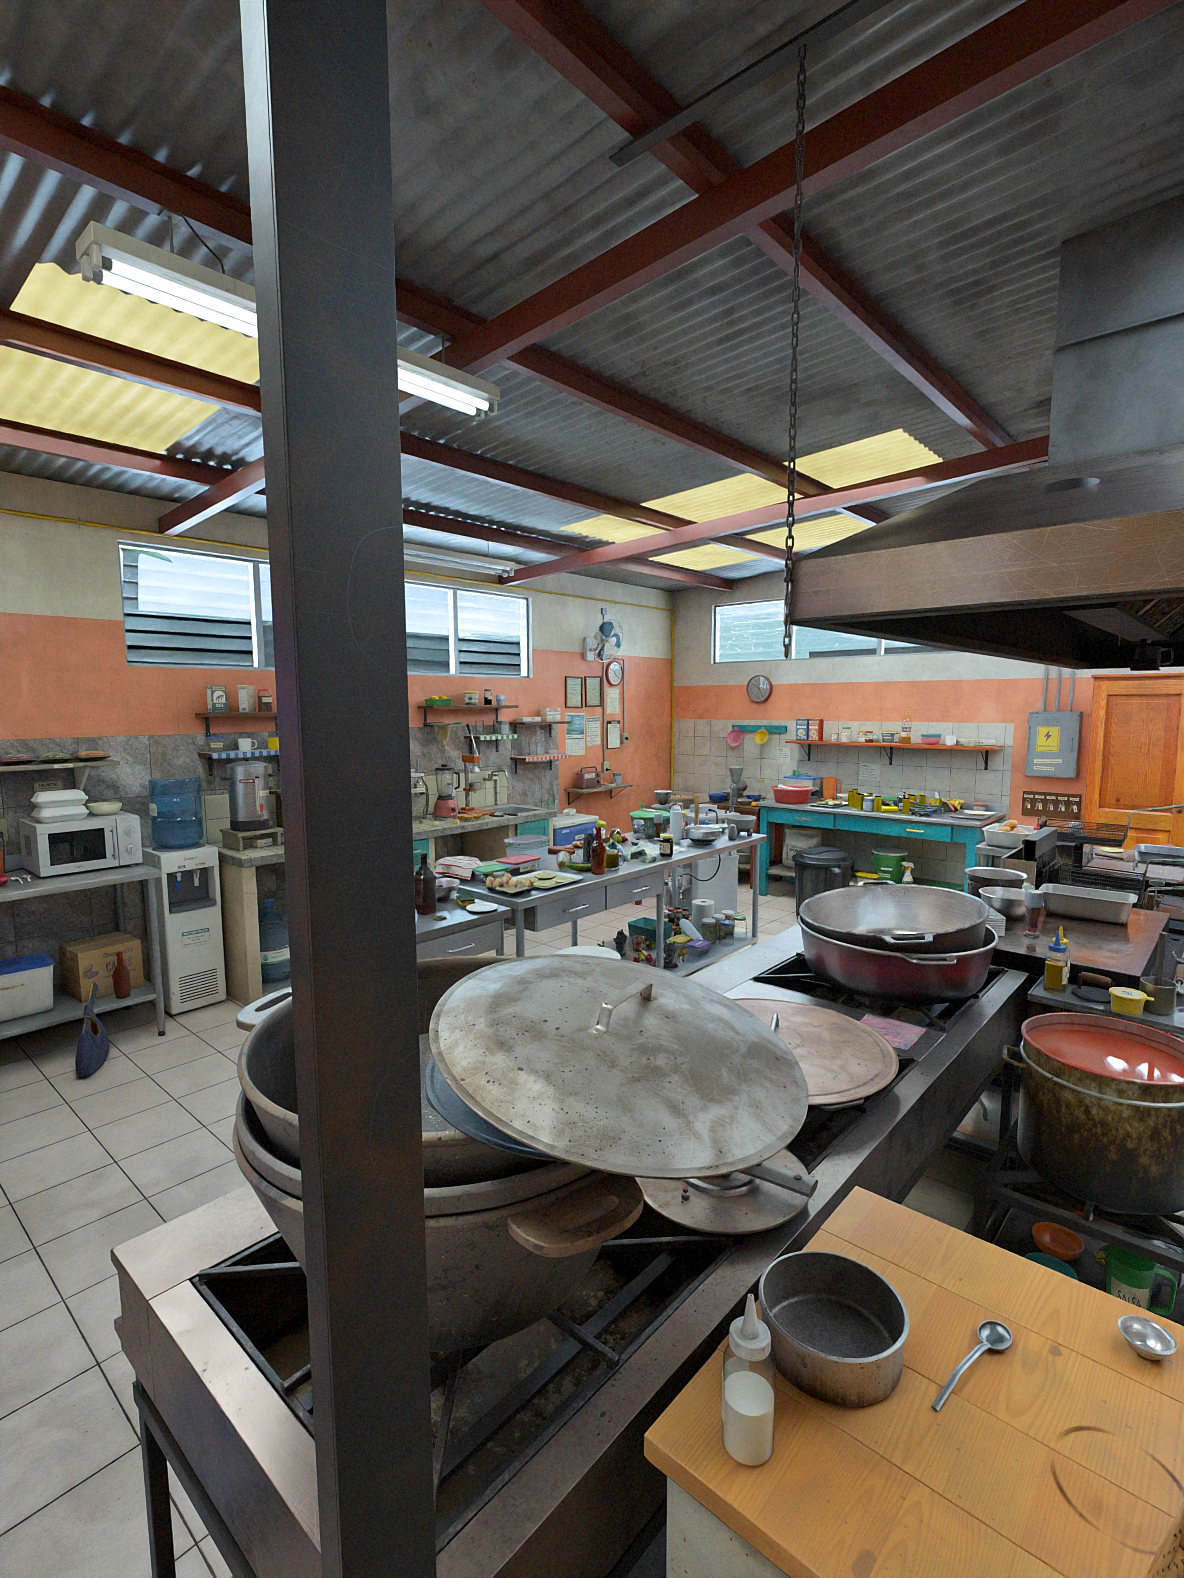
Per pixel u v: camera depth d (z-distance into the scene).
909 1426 0.904
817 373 3.153
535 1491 0.879
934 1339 1.027
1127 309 2.227
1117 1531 0.788
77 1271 2.368
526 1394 1.100
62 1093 3.455
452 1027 0.981
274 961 4.625
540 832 6.050
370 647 0.566
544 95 1.725
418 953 2.926
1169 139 1.938
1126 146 1.948
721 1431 0.899
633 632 7.689
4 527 3.864
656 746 8.121
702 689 7.994
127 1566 1.557
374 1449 0.624
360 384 0.544
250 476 3.594
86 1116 3.261
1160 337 2.183
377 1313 0.616
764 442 3.909
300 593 0.523
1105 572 1.195
